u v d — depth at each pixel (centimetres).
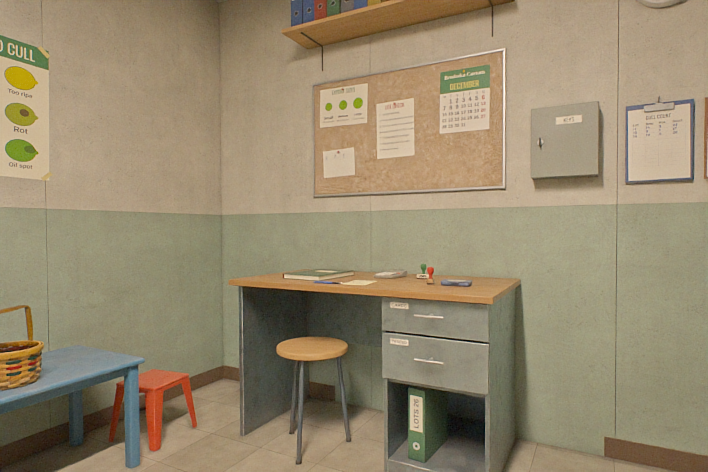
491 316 160.6
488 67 211.5
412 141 230.3
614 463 187.6
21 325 193.7
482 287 177.4
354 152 246.4
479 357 158.4
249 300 216.4
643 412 186.5
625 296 188.6
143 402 245.4
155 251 252.1
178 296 266.1
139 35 242.4
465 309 160.4
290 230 269.8
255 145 281.1
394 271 220.6
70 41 210.9
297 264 267.9
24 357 153.1
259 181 280.2
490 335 159.3
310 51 260.2
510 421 197.2
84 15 216.5
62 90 207.9
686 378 179.3
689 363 178.7
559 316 200.8
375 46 240.5
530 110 204.6
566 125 189.7
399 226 236.3
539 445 203.5
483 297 154.3
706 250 175.3
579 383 197.6
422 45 228.1
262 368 225.1
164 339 257.7
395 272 218.6
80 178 215.3
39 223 199.7
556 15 198.6
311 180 261.9
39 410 200.2
